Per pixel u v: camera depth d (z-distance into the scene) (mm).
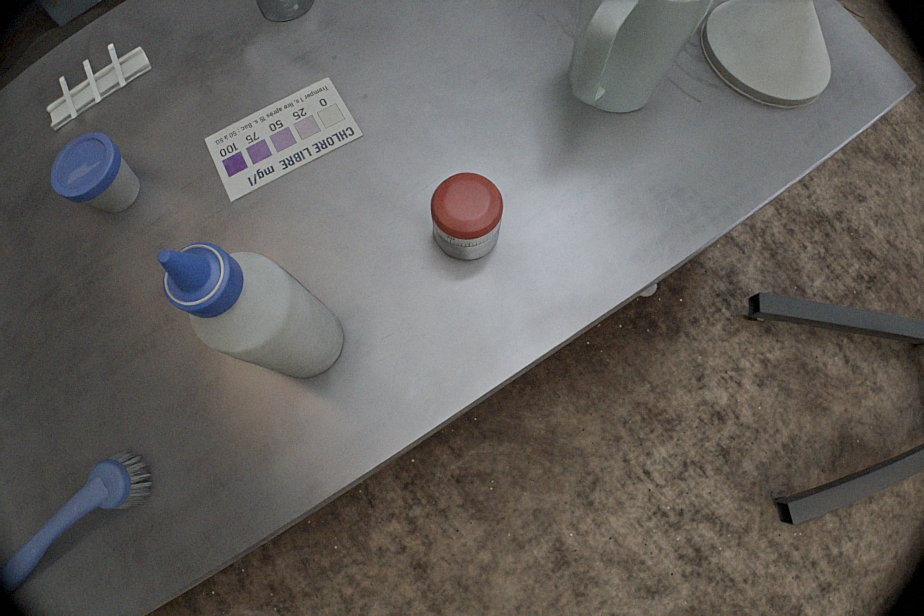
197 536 369
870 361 1268
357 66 493
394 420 392
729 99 471
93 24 537
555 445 1240
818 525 1153
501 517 1195
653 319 1324
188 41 516
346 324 416
